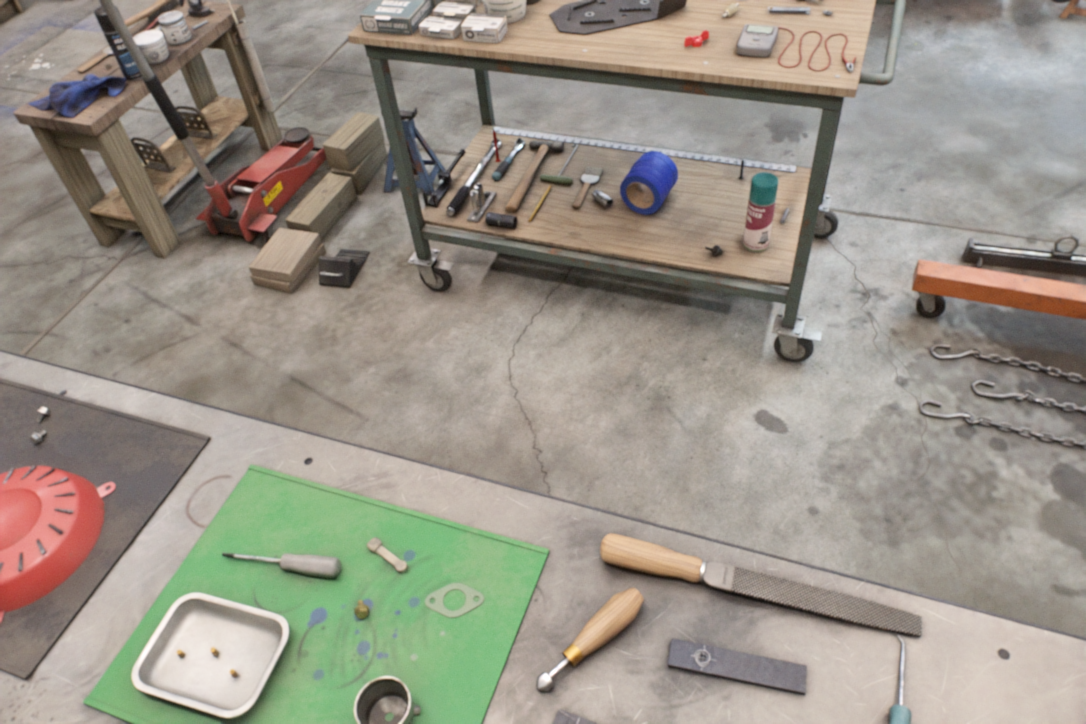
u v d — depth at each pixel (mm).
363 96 3281
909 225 2510
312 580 843
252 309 2481
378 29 1877
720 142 2880
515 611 803
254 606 828
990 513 1837
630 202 2247
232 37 2756
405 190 2208
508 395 2176
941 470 1921
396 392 2213
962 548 1786
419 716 743
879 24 3353
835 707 723
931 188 2621
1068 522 1808
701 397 2122
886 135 2833
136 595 850
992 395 2043
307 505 905
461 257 2569
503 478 2000
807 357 2142
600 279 2453
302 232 2592
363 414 2170
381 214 2750
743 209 2235
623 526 861
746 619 783
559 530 863
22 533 866
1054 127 2790
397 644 790
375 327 2388
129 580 862
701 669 748
